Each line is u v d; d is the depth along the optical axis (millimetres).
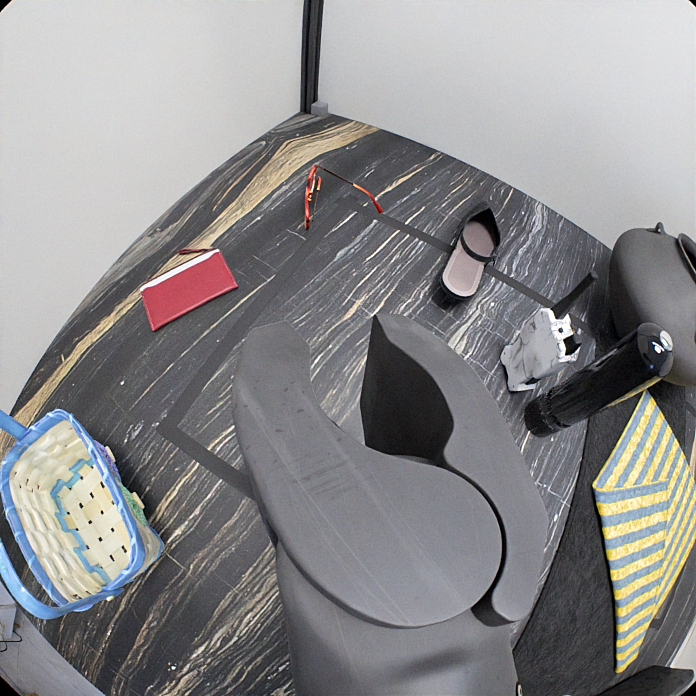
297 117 670
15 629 479
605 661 227
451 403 101
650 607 257
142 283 447
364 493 77
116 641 225
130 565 195
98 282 442
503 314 475
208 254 470
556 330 327
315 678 54
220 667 241
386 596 58
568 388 322
